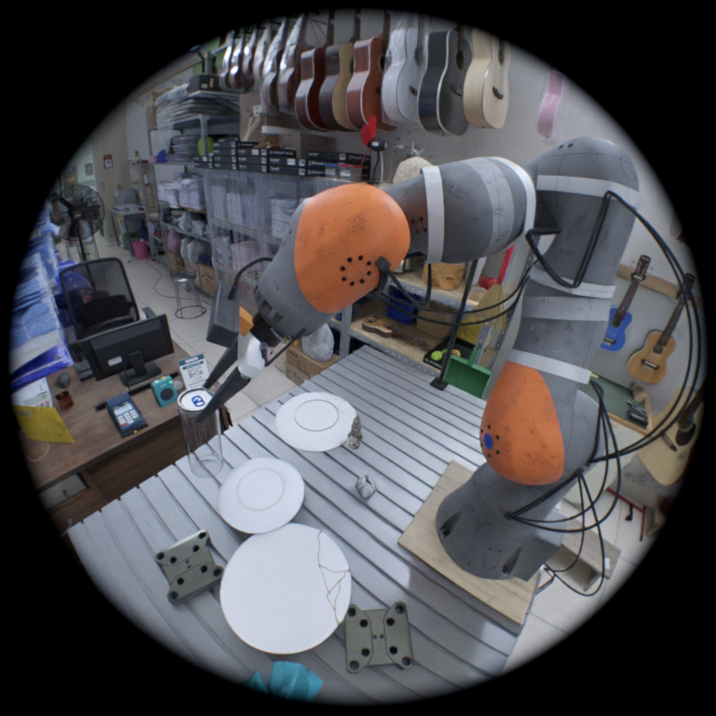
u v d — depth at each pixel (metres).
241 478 0.735
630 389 1.585
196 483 0.766
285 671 0.435
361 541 0.687
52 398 1.098
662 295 1.334
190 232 3.364
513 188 0.350
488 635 0.527
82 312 1.831
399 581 0.618
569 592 1.292
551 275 0.370
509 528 0.558
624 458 1.399
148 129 3.194
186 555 0.592
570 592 1.292
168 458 1.214
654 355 1.362
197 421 0.429
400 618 0.537
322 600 0.562
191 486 0.769
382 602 0.584
